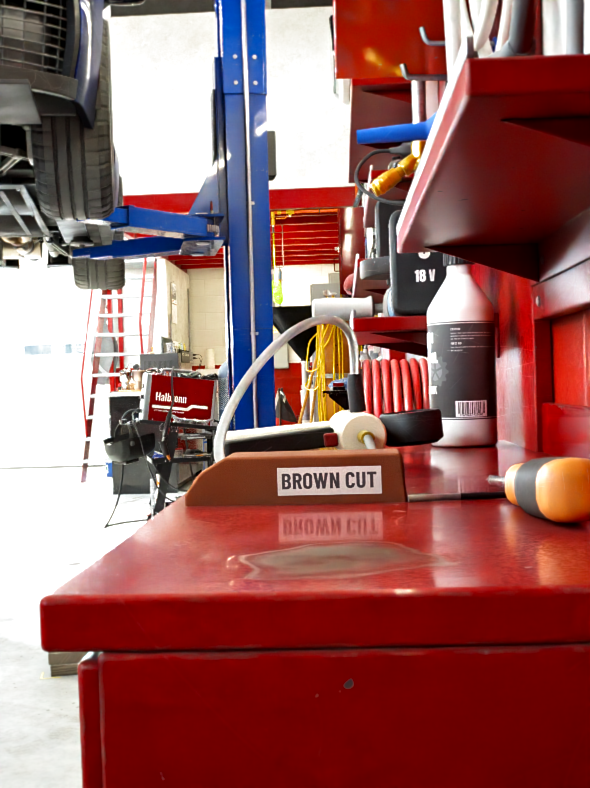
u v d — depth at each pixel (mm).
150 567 388
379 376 1690
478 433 984
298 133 7488
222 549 425
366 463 571
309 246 10043
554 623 330
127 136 7547
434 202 640
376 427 867
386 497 570
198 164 7526
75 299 11851
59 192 3170
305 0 7552
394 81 1788
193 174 7529
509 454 886
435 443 1004
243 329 4560
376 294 2382
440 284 1096
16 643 3701
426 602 332
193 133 7524
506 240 830
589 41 738
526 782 331
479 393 984
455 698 332
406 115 2007
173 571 378
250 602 335
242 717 336
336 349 7179
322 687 334
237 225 4551
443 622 332
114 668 337
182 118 7526
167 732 337
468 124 443
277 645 335
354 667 334
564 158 519
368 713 334
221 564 390
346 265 6520
